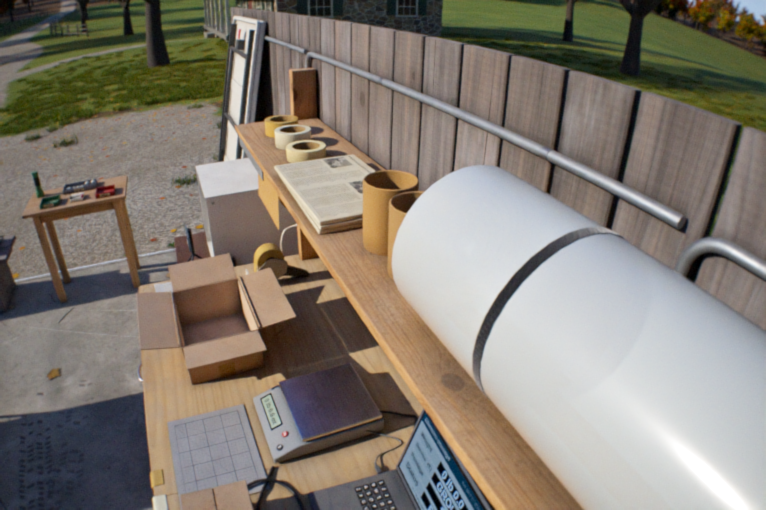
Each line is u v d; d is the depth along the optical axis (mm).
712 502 267
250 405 1337
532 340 434
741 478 259
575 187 697
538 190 593
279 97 2285
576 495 394
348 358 1521
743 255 447
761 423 271
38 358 2687
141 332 1331
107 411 2377
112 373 2631
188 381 1407
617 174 620
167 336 1344
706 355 326
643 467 317
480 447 532
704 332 343
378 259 894
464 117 894
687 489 285
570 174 701
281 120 1613
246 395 1370
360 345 1576
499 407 498
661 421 318
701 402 305
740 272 470
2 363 2615
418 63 1044
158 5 12469
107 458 2114
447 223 577
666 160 540
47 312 3099
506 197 562
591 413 366
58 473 1998
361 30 1284
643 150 570
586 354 387
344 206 1020
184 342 1550
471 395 604
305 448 1175
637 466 321
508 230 516
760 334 337
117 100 9014
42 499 1858
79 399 2431
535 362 425
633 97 566
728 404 292
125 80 11097
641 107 557
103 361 2713
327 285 1874
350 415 1234
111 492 1951
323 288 1856
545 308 435
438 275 564
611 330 382
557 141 725
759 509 241
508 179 609
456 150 981
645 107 552
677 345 343
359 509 1042
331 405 1263
